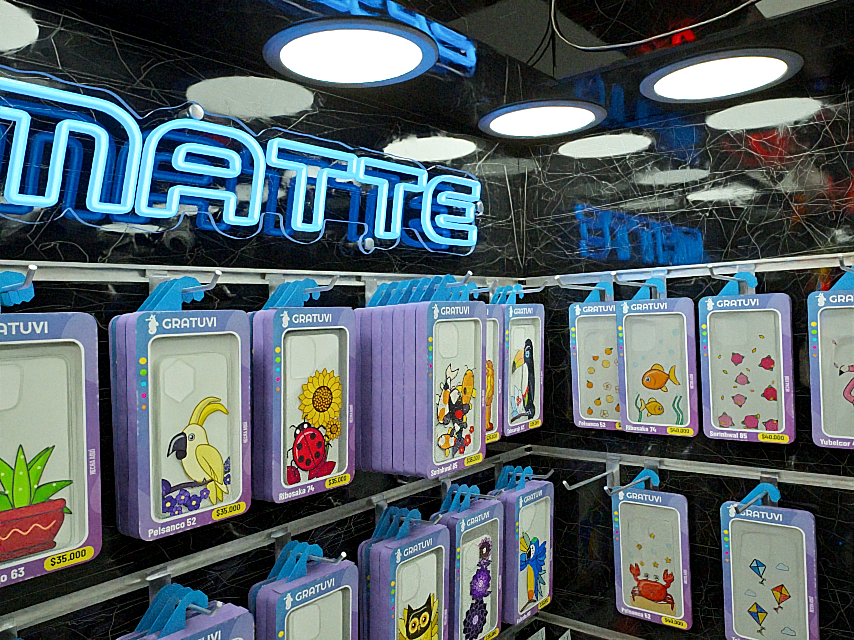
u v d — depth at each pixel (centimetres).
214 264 71.3
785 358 90.3
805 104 89.9
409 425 78.0
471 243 101.2
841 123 87.4
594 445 110.8
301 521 79.5
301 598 71.5
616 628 109.5
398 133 94.0
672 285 101.9
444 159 101.8
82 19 61.4
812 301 88.0
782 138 91.8
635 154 104.7
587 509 112.0
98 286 62.0
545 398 116.2
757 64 81.8
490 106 95.0
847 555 88.8
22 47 57.5
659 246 102.9
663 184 102.2
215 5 61.8
